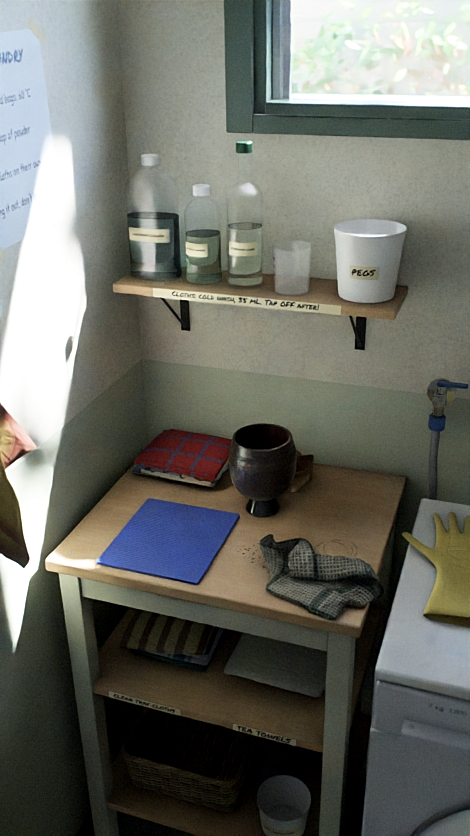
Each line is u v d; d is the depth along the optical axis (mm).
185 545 1486
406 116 1397
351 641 1328
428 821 1320
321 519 1563
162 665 1642
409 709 1216
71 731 1714
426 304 1538
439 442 1649
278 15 1440
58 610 1588
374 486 1668
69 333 1486
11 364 1324
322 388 1684
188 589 1380
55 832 1707
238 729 1510
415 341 1576
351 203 1503
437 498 1705
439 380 1585
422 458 1677
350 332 1612
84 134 1443
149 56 1510
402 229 1443
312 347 1652
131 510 1601
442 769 1251
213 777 1785
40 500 1467
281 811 1714
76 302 1495
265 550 1416
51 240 1388
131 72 1534
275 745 1870
